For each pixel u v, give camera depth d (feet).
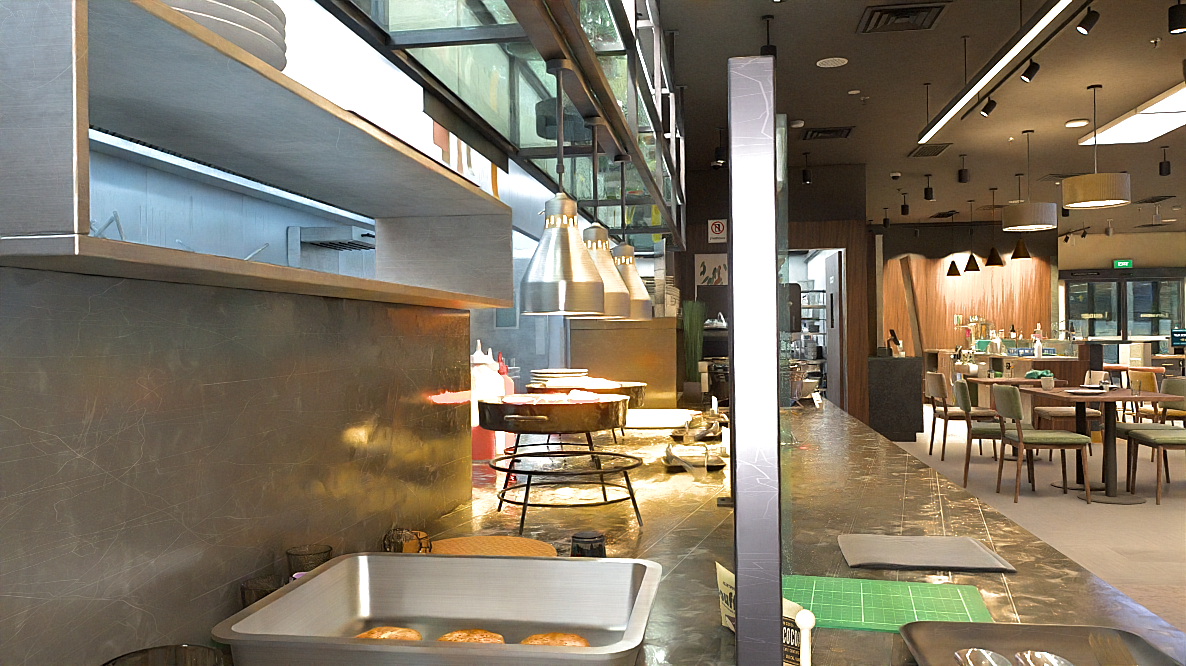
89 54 2.135
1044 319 48.383
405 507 4.138
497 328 33.189
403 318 4.145
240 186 16.822
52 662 1.973
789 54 19.207
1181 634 2.735
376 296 3.435
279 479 2.981
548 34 5.664
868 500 4.974
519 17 5.356
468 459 5.151
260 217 18.358
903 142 28.294
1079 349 31.570
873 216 46.335
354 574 2.948
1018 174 34.225
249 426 2.799
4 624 1.844
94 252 1.693
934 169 33.089
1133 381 27.474
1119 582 14.092
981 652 2.479
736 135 1.590
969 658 2.466
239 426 2.742
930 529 4.227
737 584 1.588
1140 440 21.184
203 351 2.558
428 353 4.486
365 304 3.711
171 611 2.396
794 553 3.800
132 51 2.117
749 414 1.585
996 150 29.739
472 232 5.015
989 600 3.104
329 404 3.363
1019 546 3.873
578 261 6.040
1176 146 29.461
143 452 2.290
